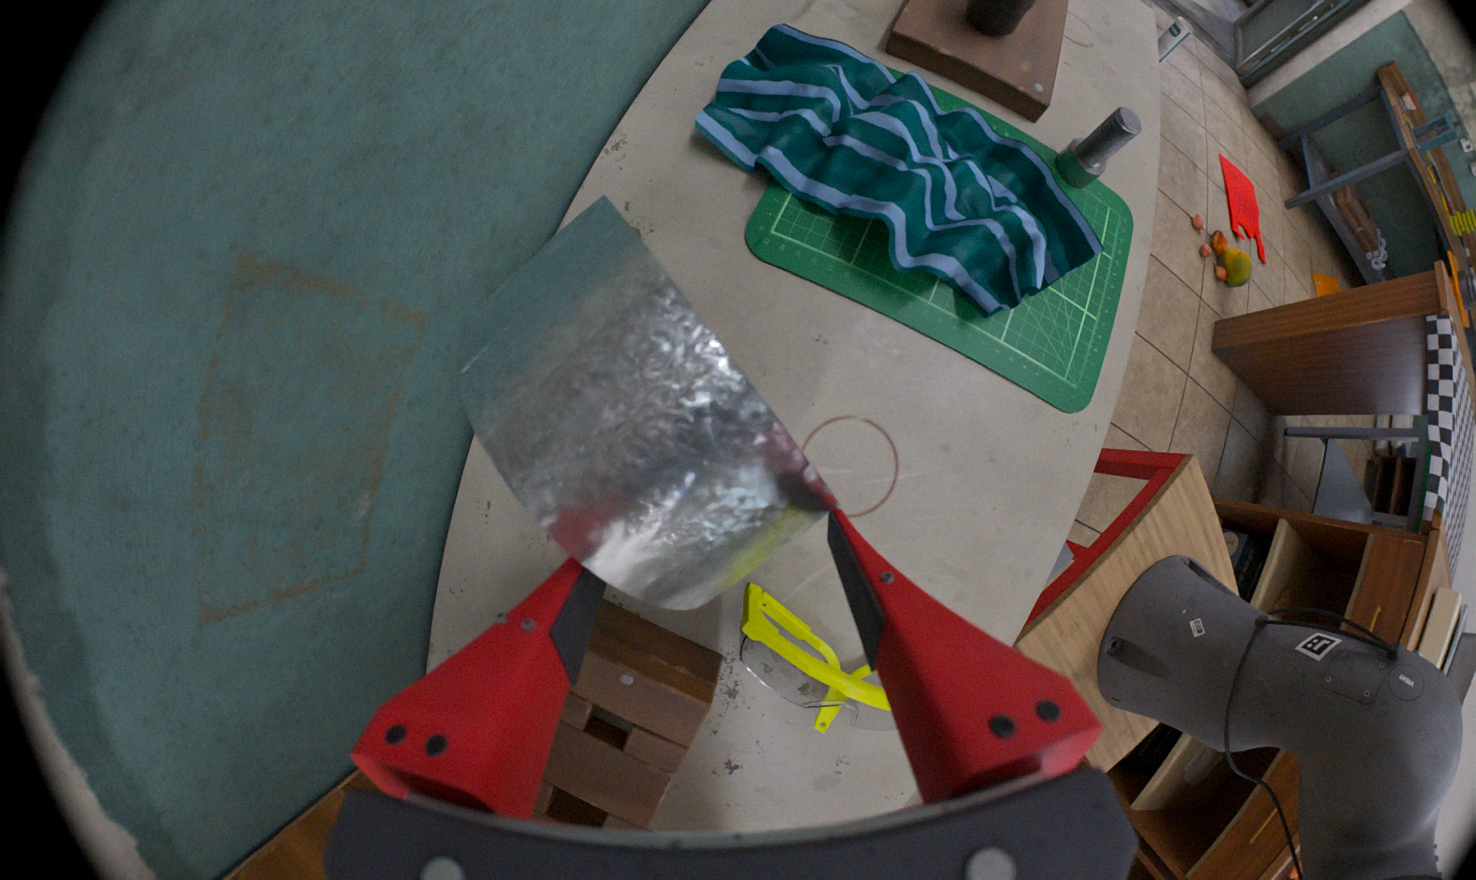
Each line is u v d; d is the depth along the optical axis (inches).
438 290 6.59
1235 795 23.21
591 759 7.30
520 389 3.41
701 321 3.35
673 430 3.51
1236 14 35.75
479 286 7.66
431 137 4.66
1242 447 41.60
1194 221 39.84
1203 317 41.24
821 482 4.33
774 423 3.69
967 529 8.94
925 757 2.31
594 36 6.43
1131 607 15.72
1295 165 38.04
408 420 7.09
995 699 2.26
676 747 7.22
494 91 5.25
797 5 8.54
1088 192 8.41
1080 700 2.13
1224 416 41.61
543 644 2.92
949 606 9.01
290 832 3.38
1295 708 5.90
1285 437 41.06
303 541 4.91
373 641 7.31
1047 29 7.47
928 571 9.00
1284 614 24.23
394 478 7.14
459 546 9.33
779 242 8.73
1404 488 29.29
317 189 3.24
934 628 3.01
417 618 9.06
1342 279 38.52
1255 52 30.00
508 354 3.48
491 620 9.38
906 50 8.15
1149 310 41.63
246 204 2.27
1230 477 41.85
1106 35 8.15
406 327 6.17
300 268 3.55
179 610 2.15
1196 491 16.16
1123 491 42.61
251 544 3.71
